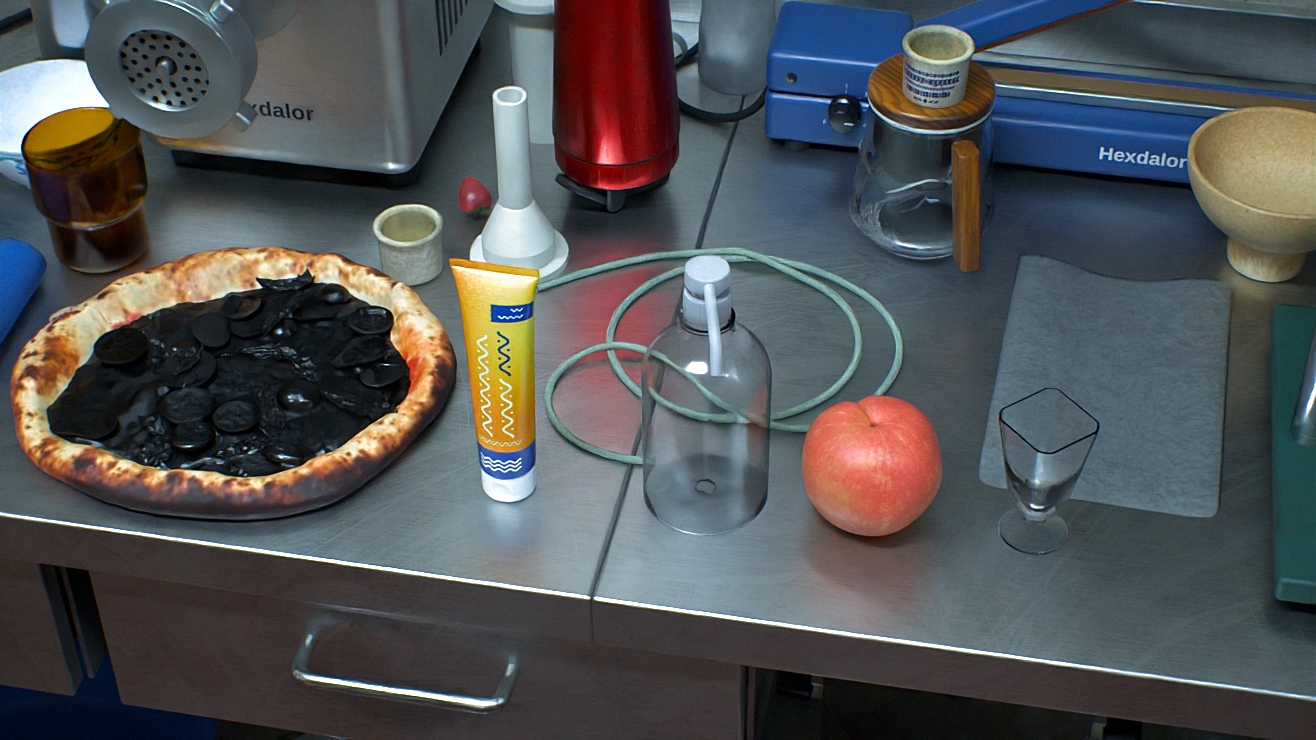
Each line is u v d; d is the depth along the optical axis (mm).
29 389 1410
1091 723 1919
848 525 1309
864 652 1280
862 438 1291
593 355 1464
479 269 1261
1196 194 1482
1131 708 1266
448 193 1603
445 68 1613
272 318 1469
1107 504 1353
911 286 1517
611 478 1374
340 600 1341
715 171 1622
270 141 1573
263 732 2076
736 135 1657
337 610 1366
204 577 1352
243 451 1380
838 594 1297
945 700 1922
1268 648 1262
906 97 1474
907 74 1462
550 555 1323
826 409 1323
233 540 1335
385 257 1510
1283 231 1443
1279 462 1337
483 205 1568
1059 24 1562
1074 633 1272
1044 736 1903
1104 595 1295
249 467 1365
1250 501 1354
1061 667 1256
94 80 1378
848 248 1550
